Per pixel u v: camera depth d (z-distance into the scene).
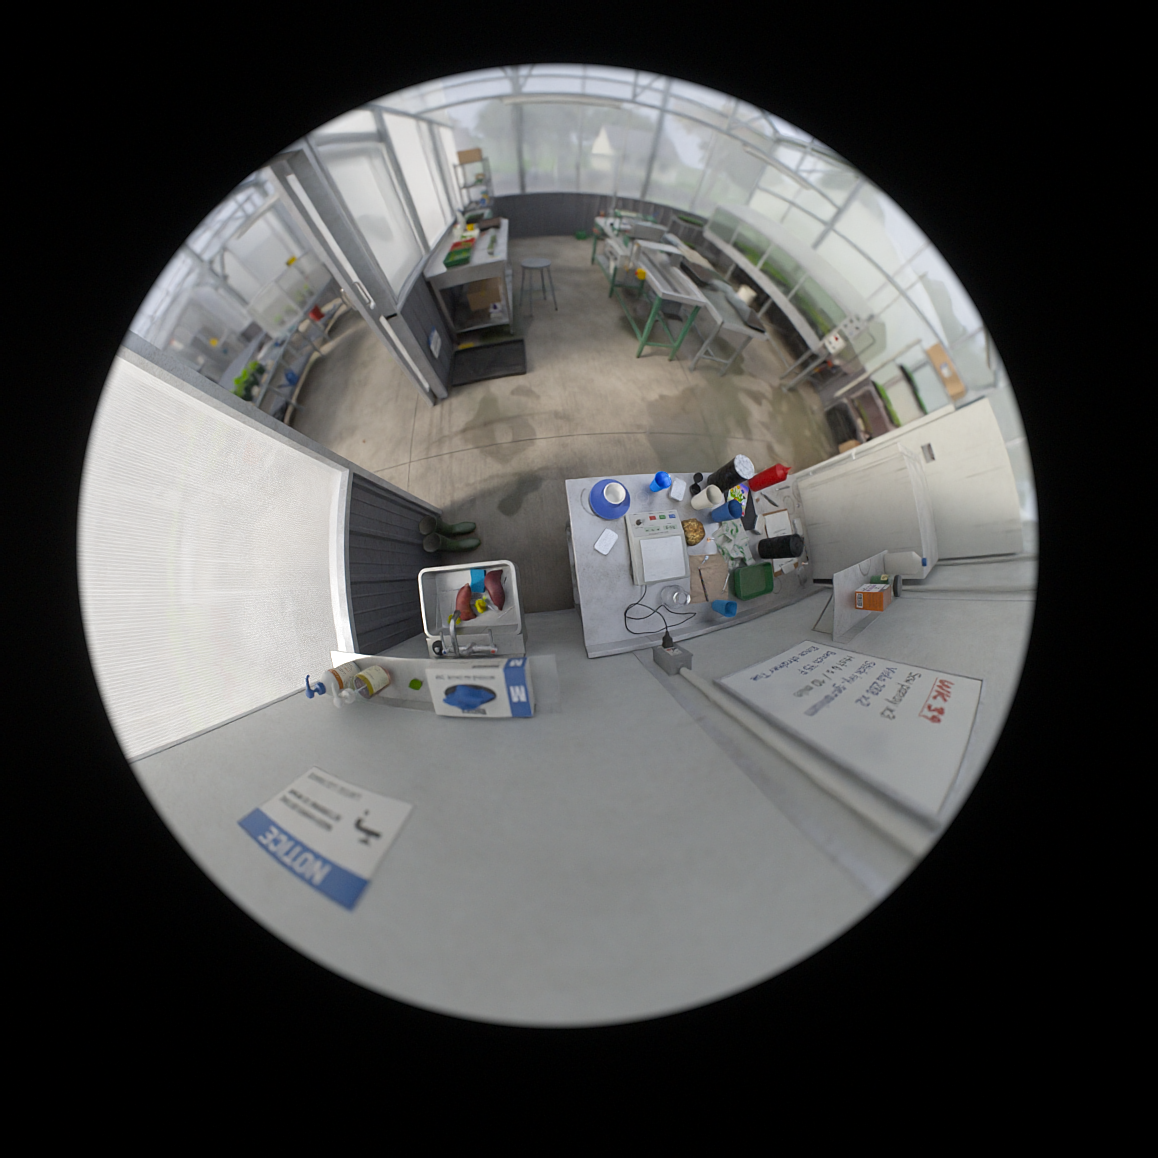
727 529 0.855
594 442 1.839
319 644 0.575
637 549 0.802
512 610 0.964
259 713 0.226
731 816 0.123
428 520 1.451
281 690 0.361
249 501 0.348
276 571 0.447
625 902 0.062
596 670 0.647
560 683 0.590
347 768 0.206
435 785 0.225
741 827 0.103
